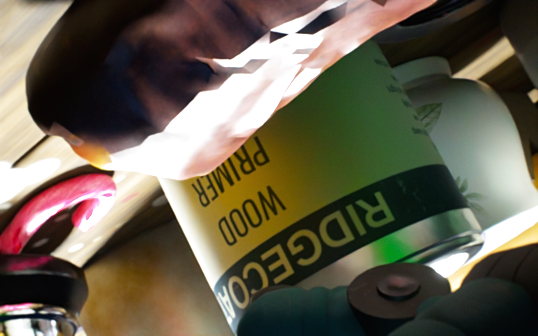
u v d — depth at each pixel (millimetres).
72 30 257
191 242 355
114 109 256
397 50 455
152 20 239
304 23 229
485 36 499
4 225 418
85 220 436
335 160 323
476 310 82
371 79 343
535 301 82
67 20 260
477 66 541
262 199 325
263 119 261
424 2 236
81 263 521
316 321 119
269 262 323
